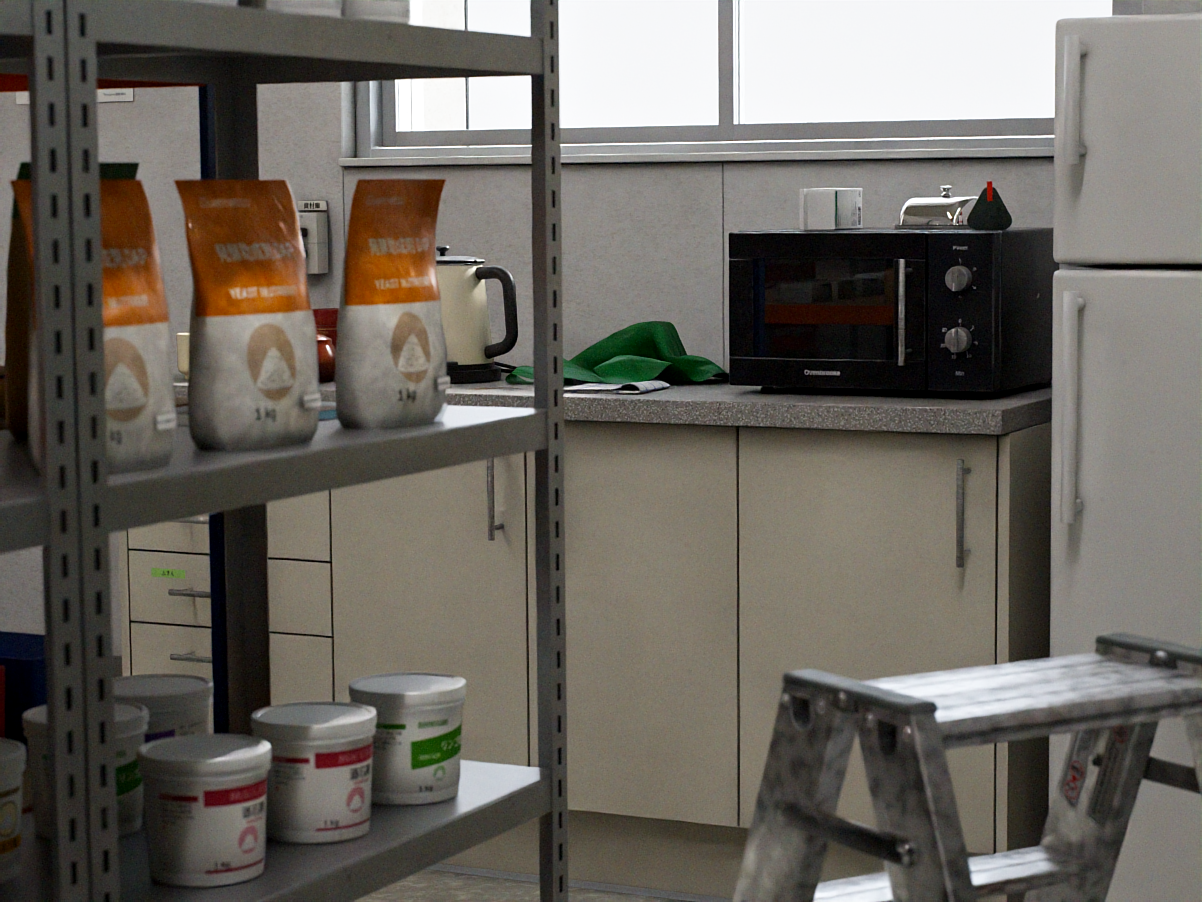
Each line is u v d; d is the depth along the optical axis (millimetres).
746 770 4488
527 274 5236
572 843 4728
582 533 4585
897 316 4406
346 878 2763
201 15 2476
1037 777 4430
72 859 2344
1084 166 4023
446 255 5313
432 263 3019
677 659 4527
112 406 2460
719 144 5082
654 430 4506
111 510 2380
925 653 4326
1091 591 4080
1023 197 4774
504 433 3036
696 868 4623
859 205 4634
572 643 4614
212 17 2492
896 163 4875
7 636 3465
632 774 4586
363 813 2877
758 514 4435
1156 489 4021
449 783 3045
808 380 4488
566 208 5184
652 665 4549
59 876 2330
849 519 4363
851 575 4371
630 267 5135
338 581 4816
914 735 2379
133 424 2483
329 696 4848
